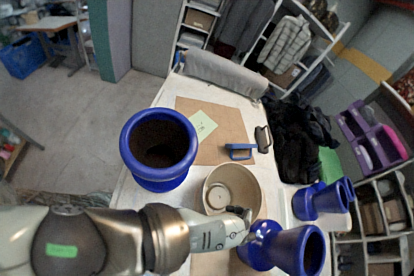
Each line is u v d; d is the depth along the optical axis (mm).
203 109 510
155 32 1212
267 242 186
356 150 725
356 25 798
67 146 765
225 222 98
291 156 454
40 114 744
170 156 331
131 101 1335
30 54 747
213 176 316
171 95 501
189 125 191
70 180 638
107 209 62
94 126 992
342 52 1192
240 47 1213
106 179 789
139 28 1162
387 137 502
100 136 967
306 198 324
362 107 760
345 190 246
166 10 1008
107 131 1024
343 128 929
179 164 151
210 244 81
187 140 213
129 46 1366
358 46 818
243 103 652
